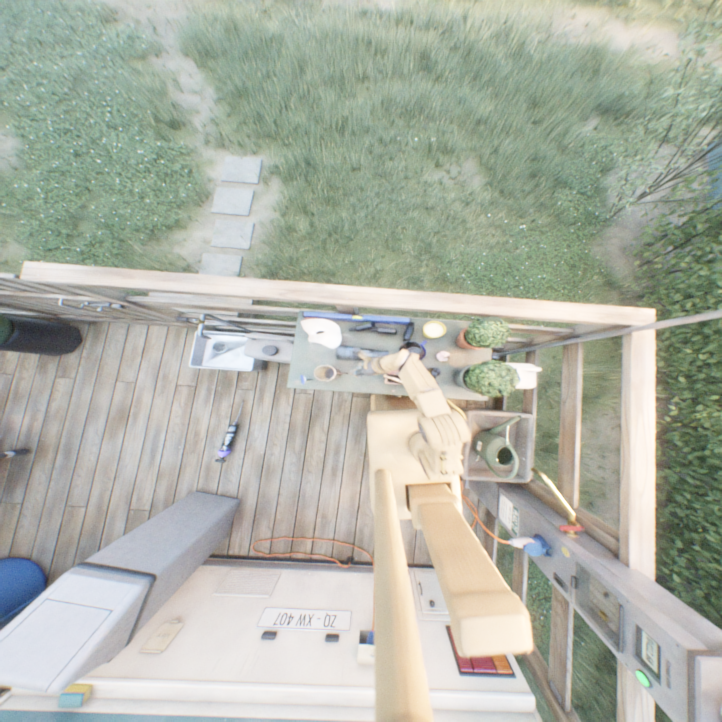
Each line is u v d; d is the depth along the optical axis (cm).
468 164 239.3
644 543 71.6
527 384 117.8
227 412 158.6
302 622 114.1
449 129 239.5
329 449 158.3
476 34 242.4
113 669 92.2
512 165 241.2
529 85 238.8
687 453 197.0
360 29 233.9
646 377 76.7
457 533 46.0
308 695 89.5
